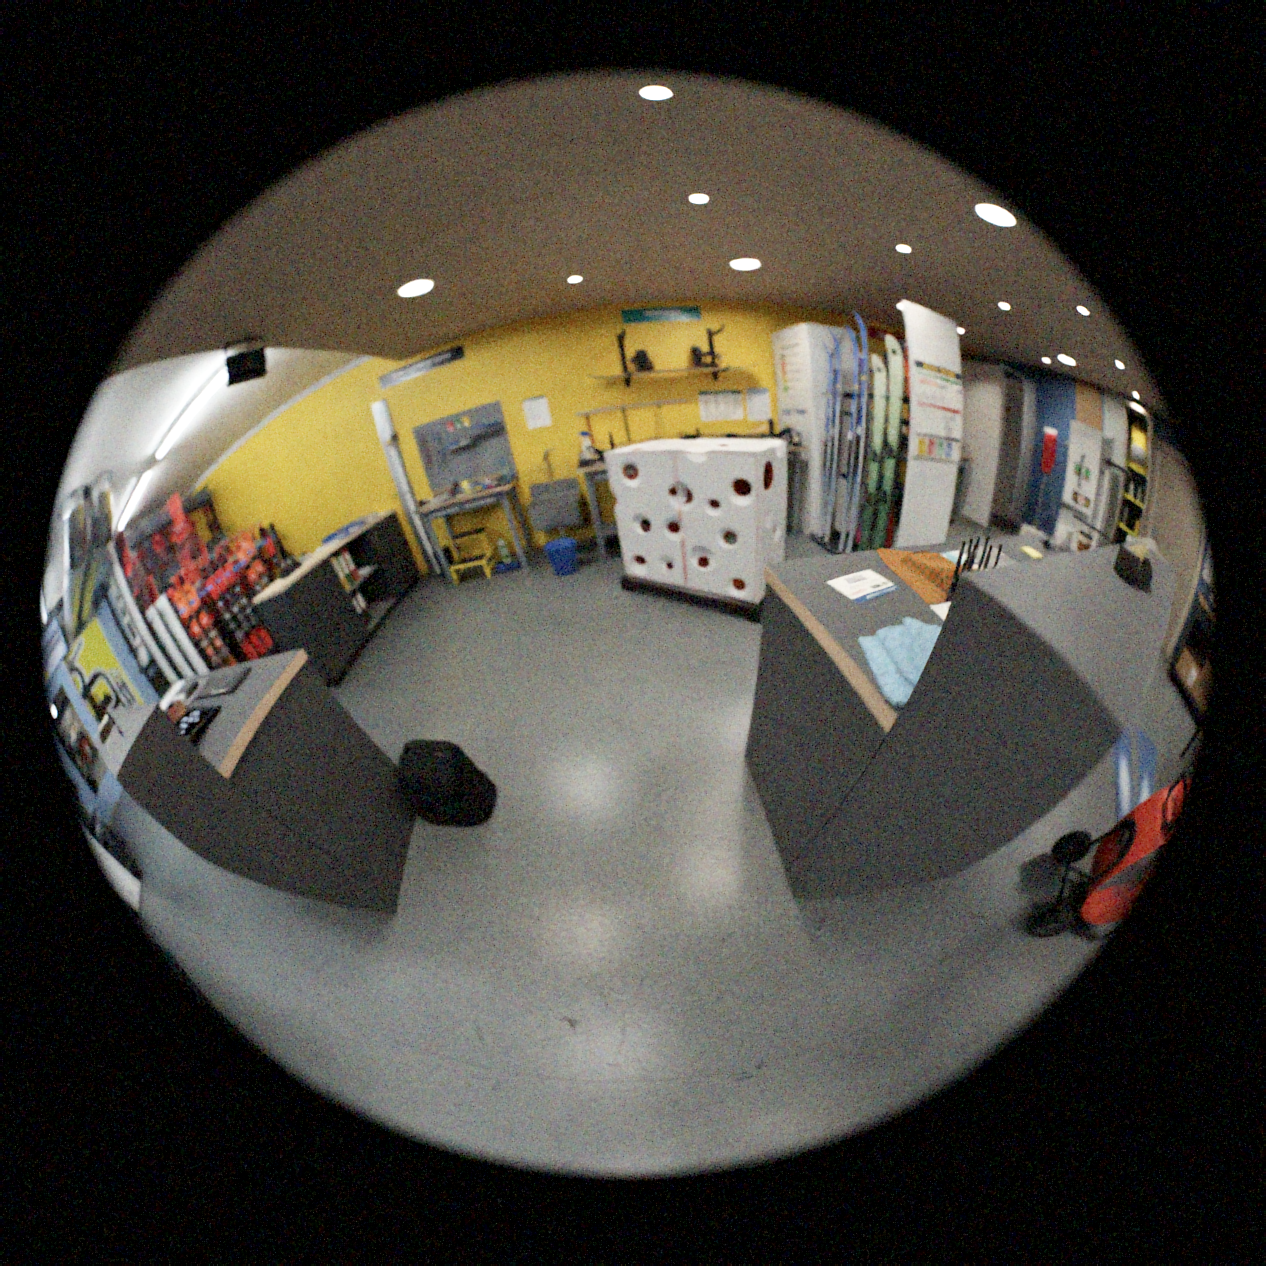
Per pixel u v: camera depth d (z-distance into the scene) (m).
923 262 0.685
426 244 0.678
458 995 0.580
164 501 1.603
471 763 1.211
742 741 1.379
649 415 2.845
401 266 0.774
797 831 0.801
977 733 0.252
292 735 0.725
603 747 1.463
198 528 2.468
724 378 2.659
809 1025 0.408
